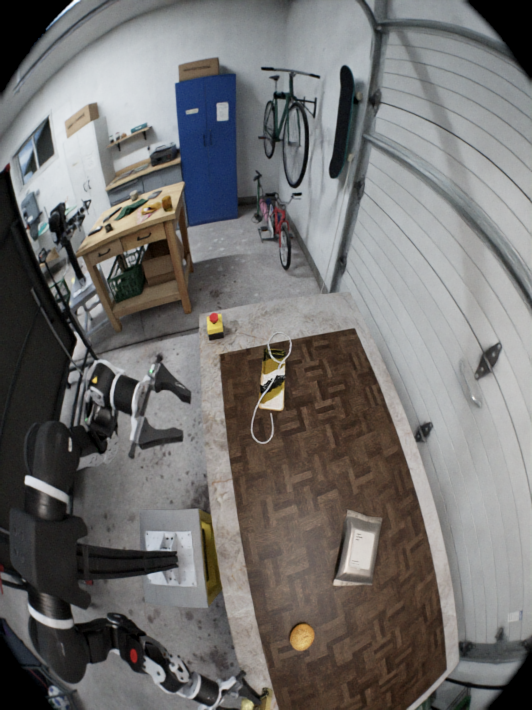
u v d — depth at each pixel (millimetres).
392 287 1110
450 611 368
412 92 513
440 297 768
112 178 2126
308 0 750
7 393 493
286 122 1533
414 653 322
